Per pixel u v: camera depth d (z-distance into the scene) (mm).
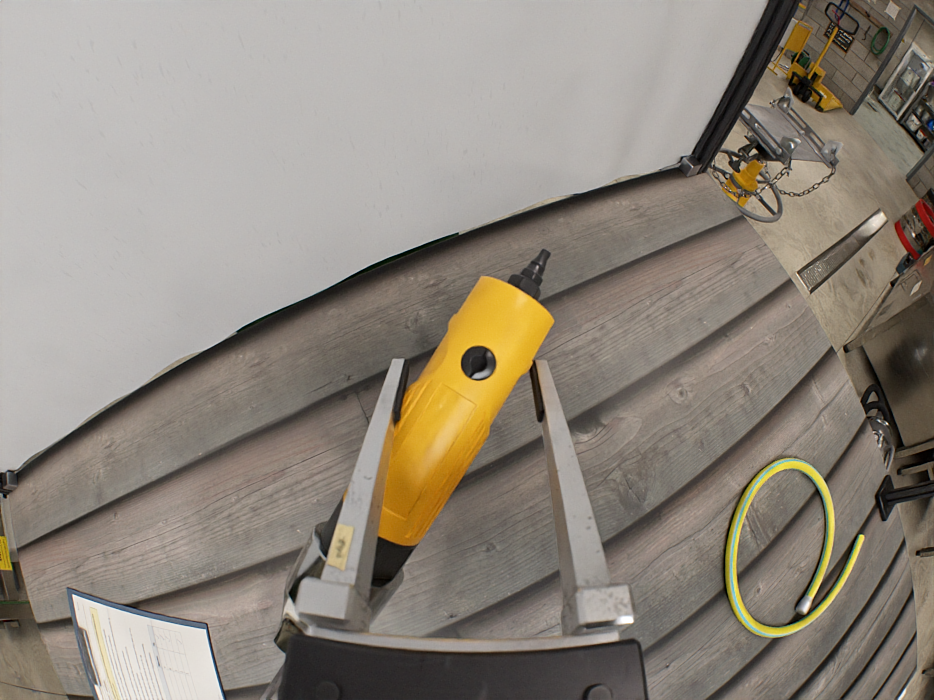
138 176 216
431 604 350
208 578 341
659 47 331
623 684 60
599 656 67
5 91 71
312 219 372
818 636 302
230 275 374
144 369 408
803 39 2117
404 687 62
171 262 310
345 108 280
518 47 287
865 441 411
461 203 465
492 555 371
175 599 325
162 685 267
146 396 418
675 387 442
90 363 329
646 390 440
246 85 212
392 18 220
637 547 373
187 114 201
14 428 291
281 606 338
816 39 2395
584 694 60
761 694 280
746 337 471
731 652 314
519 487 398
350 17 206
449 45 262
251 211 318
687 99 435
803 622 305
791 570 348
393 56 253
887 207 1909
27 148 119
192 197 267
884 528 352
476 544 375
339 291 480
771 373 452
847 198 1828
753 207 1644
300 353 448
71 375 321
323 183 341
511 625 343
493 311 151
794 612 324
